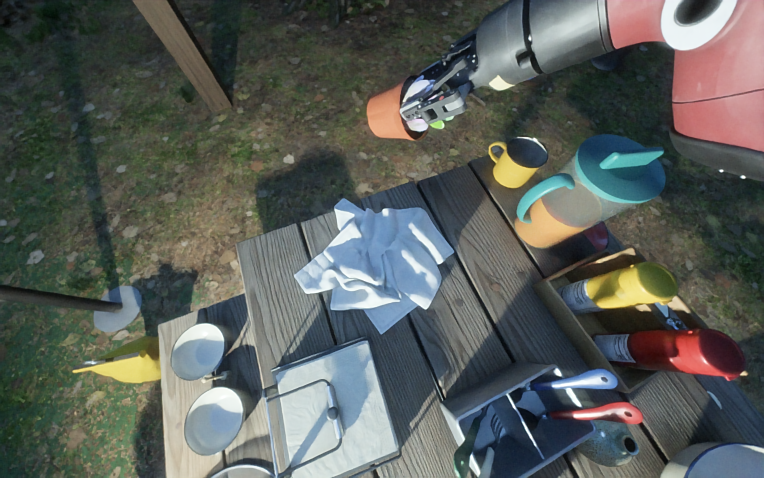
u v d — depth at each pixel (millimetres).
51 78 1859
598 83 1825
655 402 429
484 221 563
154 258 1315
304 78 1853
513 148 588
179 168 1540
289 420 399
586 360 446
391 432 393
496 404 402
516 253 533
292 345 465
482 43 256
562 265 523
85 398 1075
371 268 489
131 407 1061
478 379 443
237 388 708
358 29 2082
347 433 392
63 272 1288
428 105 300
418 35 2050
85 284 1223
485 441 406
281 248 539
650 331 363
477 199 585
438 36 2046
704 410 425
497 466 346
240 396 665
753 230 1372
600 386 314
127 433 1027
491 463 323
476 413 420
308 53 1966
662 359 335
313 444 387
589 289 402
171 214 1418
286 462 396
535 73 256
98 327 1183
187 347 732
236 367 728
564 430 353
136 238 1361
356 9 2144
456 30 2078
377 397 411
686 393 434
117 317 1199
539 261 527
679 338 319
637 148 372
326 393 408
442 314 486
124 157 1574
